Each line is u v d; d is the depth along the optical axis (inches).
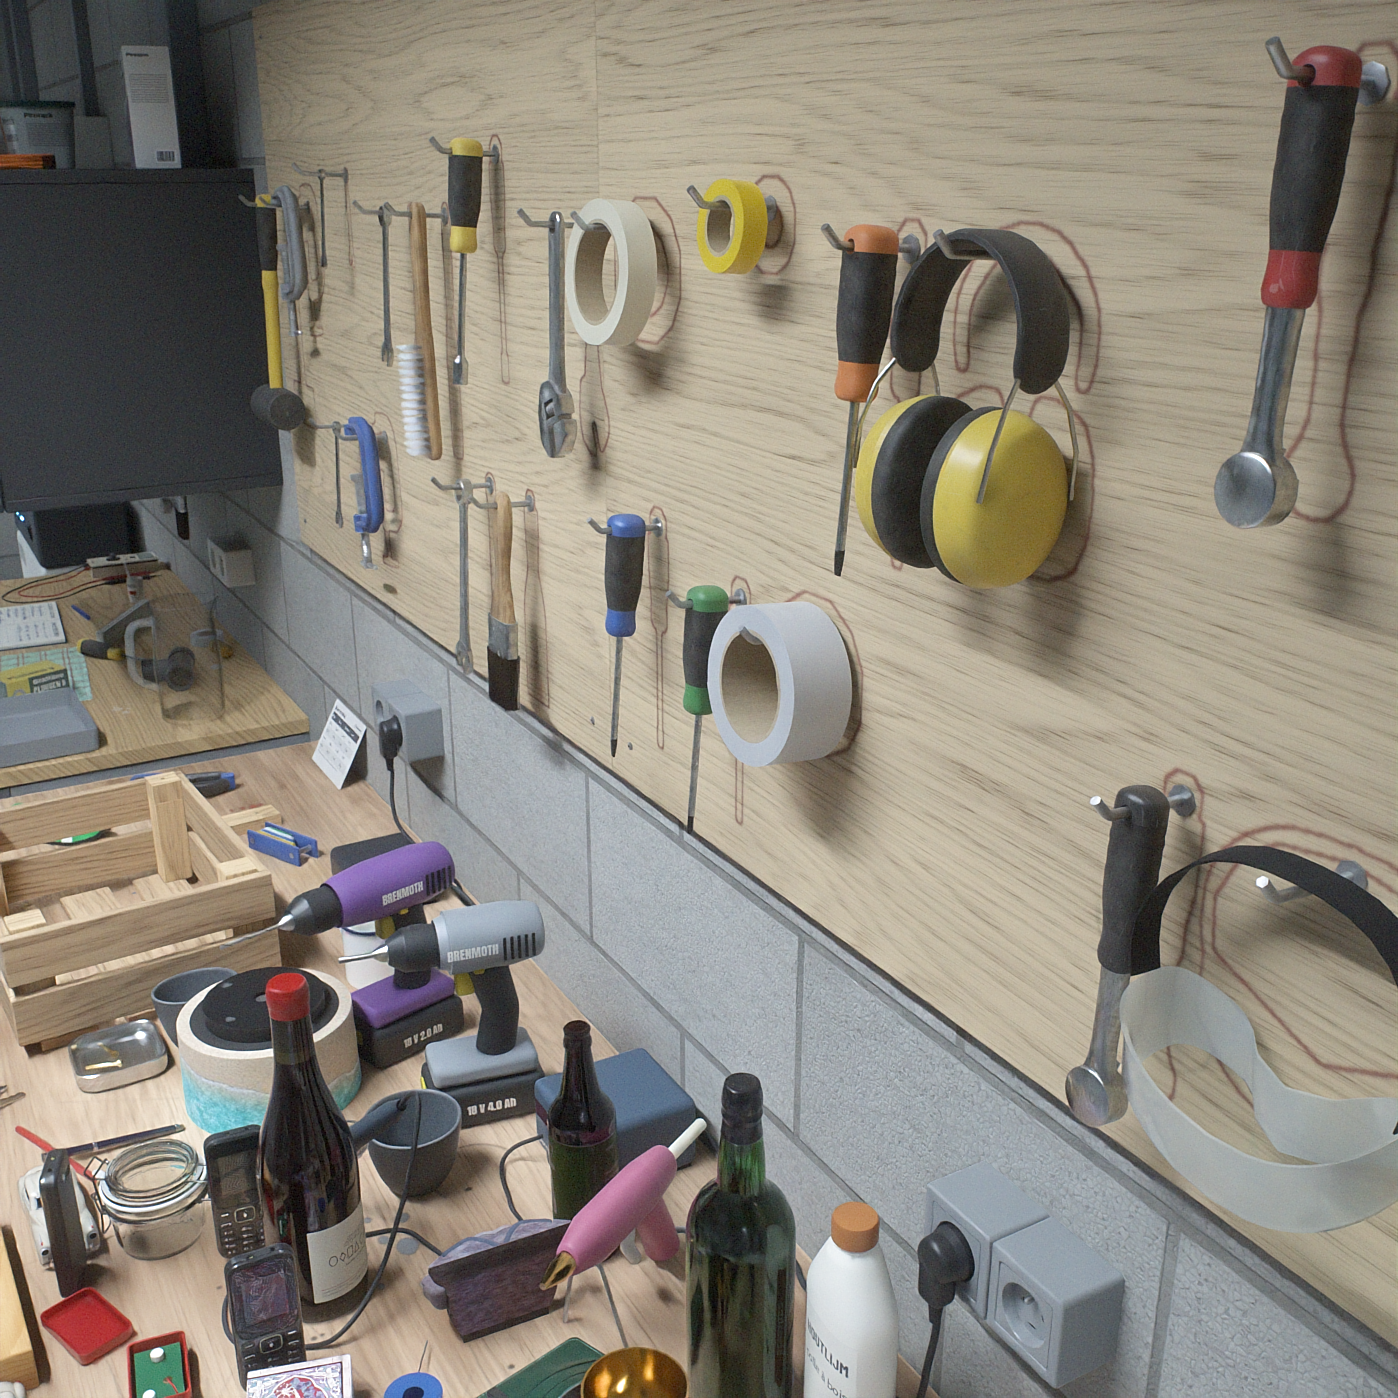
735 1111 39.79
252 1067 55.19
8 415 85.60
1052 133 30.76
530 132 52.52
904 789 39.46
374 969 65.81
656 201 45.54
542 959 68.23
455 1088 56.38
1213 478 28.65
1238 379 27.74
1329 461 26.32
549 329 50.46
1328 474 26.38
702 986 54.04
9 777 91.06
